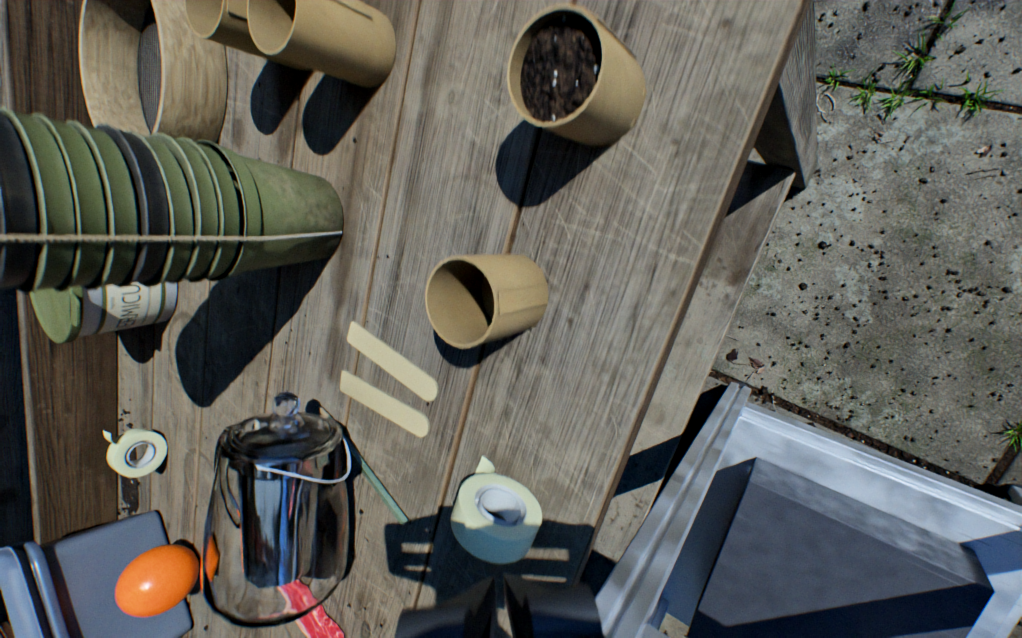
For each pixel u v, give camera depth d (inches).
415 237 13.73
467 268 11.54
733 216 27.22
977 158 30.23
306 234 13.82
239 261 12.56
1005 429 31.36
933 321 32.47
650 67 9.79
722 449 26.90
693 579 37.44
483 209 12.39
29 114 19.74
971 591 25.39
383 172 14.06
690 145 9.61
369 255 14.85
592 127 9.15
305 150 15.71
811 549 29.12
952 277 31.65
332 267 15.73
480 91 11.94
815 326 36.07
